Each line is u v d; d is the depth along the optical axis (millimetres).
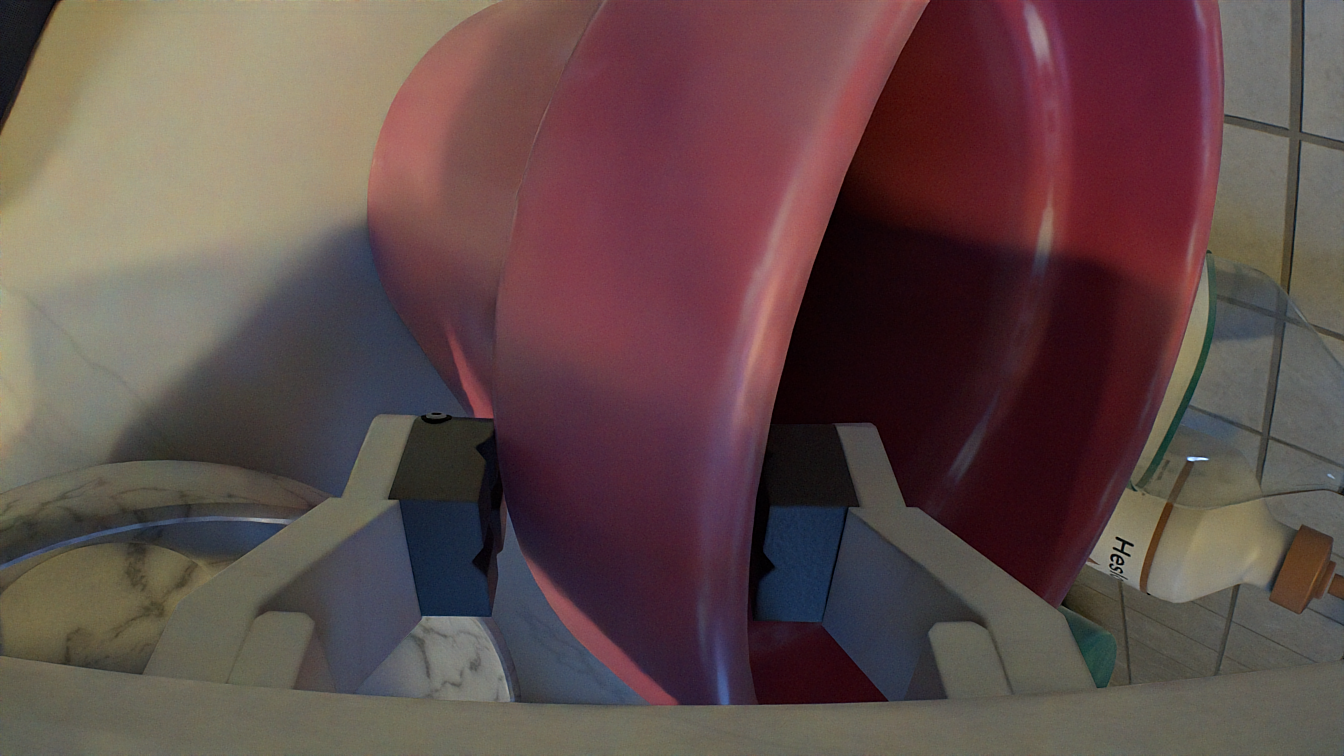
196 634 69
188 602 72
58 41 125
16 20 118
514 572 238
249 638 69
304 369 177
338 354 182
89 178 136
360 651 88
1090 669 211
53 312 139
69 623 155
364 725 55
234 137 152
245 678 66
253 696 57
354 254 176
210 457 169
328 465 189
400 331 190
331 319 178
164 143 143
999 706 58
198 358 161
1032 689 68
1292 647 588
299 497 119
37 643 151
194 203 151
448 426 99
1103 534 324
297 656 68
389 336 188
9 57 119
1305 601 280
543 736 56
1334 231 269
